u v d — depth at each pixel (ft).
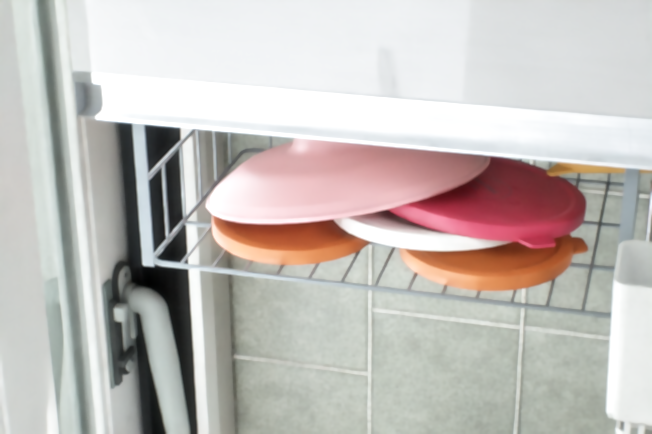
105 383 4.439
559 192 3.791
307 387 4.994
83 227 4.160
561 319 4.609
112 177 4.297
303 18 3.196
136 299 4.398
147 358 4.611
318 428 5.058
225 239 3.711
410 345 4.805
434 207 3.566
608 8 3.002
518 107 3.155
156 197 4.399
